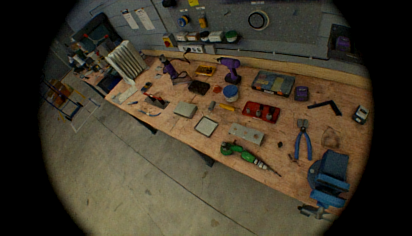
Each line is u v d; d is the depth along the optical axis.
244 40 0.983
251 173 0.708
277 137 0.764
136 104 1.317
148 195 1.733
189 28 1.124
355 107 0.697
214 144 0.857
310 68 0.858
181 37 1.128
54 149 3.020
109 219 1.689
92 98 3.650
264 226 1.221
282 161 0.691
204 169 1.707
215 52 1.177
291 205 1.243
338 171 0.505
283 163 0.685
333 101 0.752
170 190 1.689
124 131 2.513
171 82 1.332
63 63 5.843
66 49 5.792
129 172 2.007
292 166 0.664
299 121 0.755
